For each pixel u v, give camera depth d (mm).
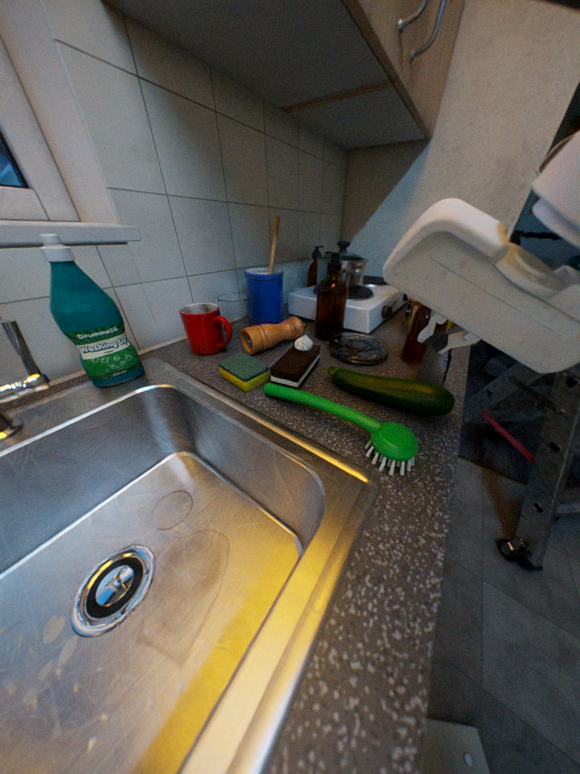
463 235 172
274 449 296
